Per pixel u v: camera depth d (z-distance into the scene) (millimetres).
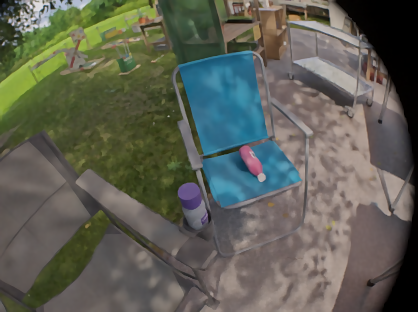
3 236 669
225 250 1185
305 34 3500
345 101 1698
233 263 1123
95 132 2436
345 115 1570
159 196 1565
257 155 1116
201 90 1029
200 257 525
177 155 1787
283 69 2383
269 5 2412
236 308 959
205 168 1135
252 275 1046
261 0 2266
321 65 1838
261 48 2269
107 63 4686
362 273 786
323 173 1287
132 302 760
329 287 839
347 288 784
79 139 2454
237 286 1034
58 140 2643
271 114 1074
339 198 1130
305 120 1665
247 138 1152
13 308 1213
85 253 1414
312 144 1475
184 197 509
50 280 1329
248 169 1019
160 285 742
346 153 1316
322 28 1410
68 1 1262
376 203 984
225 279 1078
